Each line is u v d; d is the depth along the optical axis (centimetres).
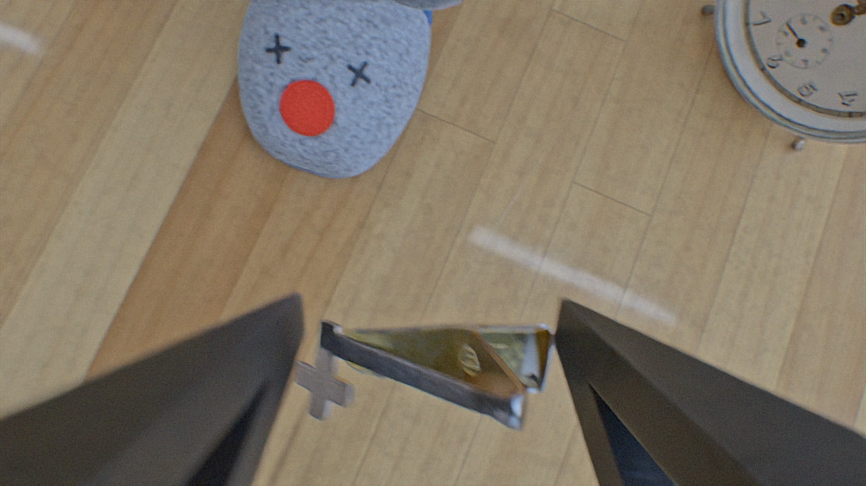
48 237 24.9
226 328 8.5
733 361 26.5
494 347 11.1
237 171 25.9
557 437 25.4
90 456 5.2
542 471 25.1
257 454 8.9
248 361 8.1
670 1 28.8
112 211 25.2
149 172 25.6
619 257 26.7
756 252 27.3
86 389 6.4
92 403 6.2
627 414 7.8
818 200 27.9
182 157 25.8
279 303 9.8
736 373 26.4
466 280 26.0
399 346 10.7
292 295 10.3
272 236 25.6
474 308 25.9
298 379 11.2
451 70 27.4
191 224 25.4
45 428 5.6
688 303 26.7
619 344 8.3
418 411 25.1
